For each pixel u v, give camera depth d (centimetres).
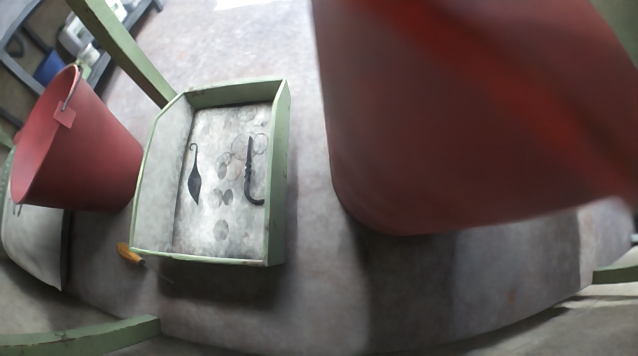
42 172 17.3
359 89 10.0
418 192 13.6
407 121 8.8
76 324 27.2
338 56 9.7
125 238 39.5
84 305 40.0
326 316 35.4
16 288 20.7
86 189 28.2
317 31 10.8
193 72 73.5
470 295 35.3
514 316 32.9
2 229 19.8
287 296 36.6
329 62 11.3
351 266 37.9
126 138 38.2
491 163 7.1
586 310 26.8
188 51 77.9
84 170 26.3
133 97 72.3
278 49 74.7
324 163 43.4
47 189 19.4
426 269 37.2
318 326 34.9
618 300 19.6
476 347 35.0
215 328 34.6
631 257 35.7
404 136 9.8
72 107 20.8
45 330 16.7
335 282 37.1
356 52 8.1
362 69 8.7
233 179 42.4
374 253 38.4
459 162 8.4
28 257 23.7
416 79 6.6
